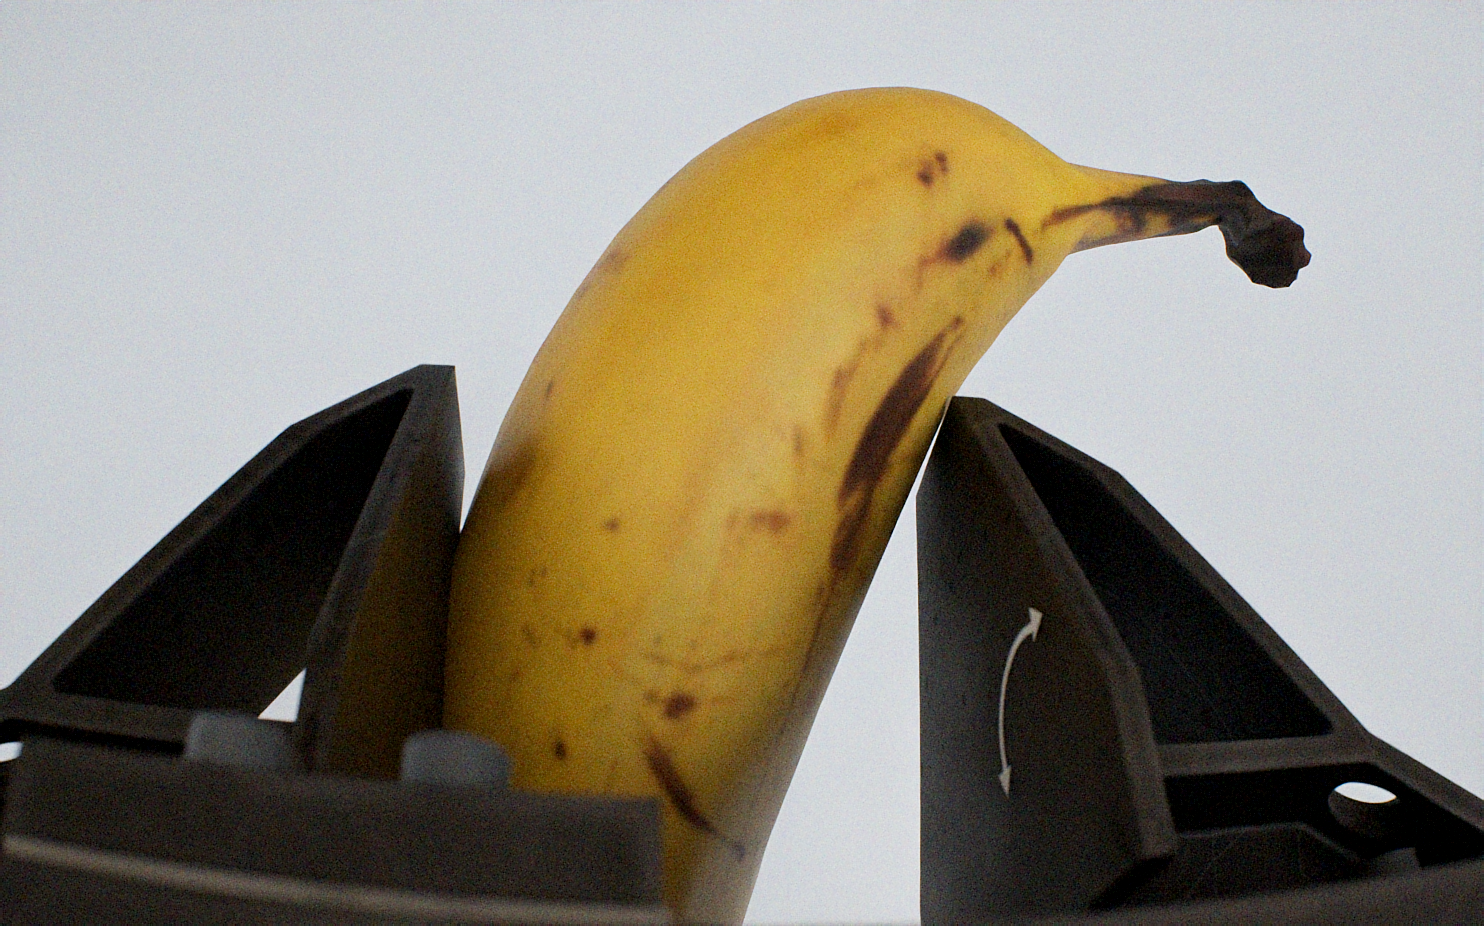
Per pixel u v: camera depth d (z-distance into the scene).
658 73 0.265
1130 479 0.254
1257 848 0.078
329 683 0.056
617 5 0.268
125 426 0.227
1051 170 0.099
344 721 0.057
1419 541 0.261
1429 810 0.071
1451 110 0.301
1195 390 0.262
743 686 0.087
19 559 0.217
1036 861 0.070
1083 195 0.102
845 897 0.223
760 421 0.086
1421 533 0.261
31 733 0.062
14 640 0.212
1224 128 0.283
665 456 0.085
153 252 0.238
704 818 0.089
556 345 0.096
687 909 0.091
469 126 0.255
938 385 0.095
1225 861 0.078
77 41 0.249
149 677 0.073
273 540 0.080
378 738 0.066
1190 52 0.289
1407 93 0.299
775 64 0.269
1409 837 0.074
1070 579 0.072
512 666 0.088
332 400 0.235
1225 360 0.265
